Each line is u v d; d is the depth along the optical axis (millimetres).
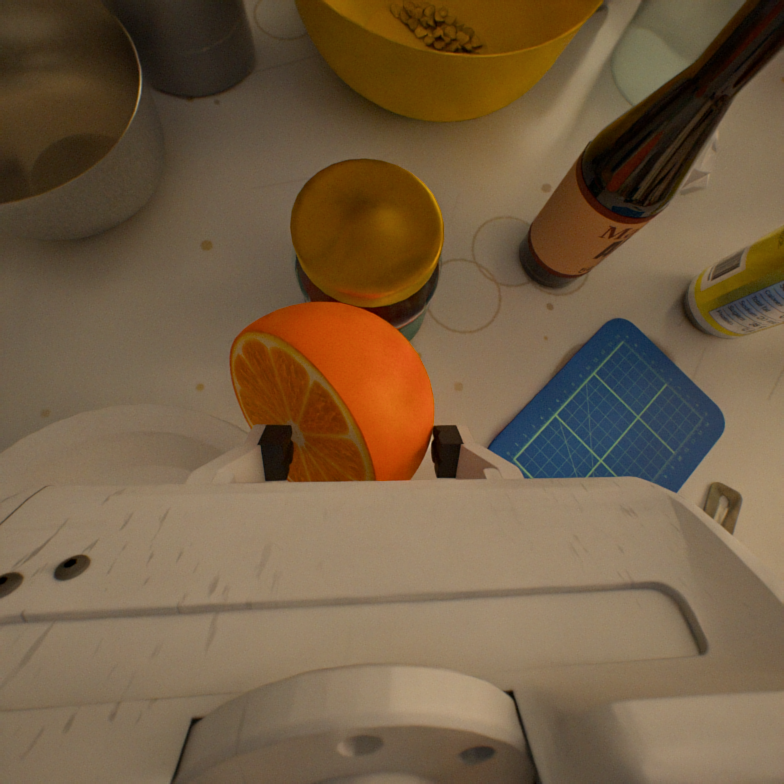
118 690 62
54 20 243
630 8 378
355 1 328
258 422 177
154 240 281
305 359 124
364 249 185
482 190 320
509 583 82
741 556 87
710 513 287
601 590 84
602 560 89
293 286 286
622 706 53
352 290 180
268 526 91
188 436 233
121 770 51
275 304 282
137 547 84
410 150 319
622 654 72
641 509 105
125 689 62
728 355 316
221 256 284
